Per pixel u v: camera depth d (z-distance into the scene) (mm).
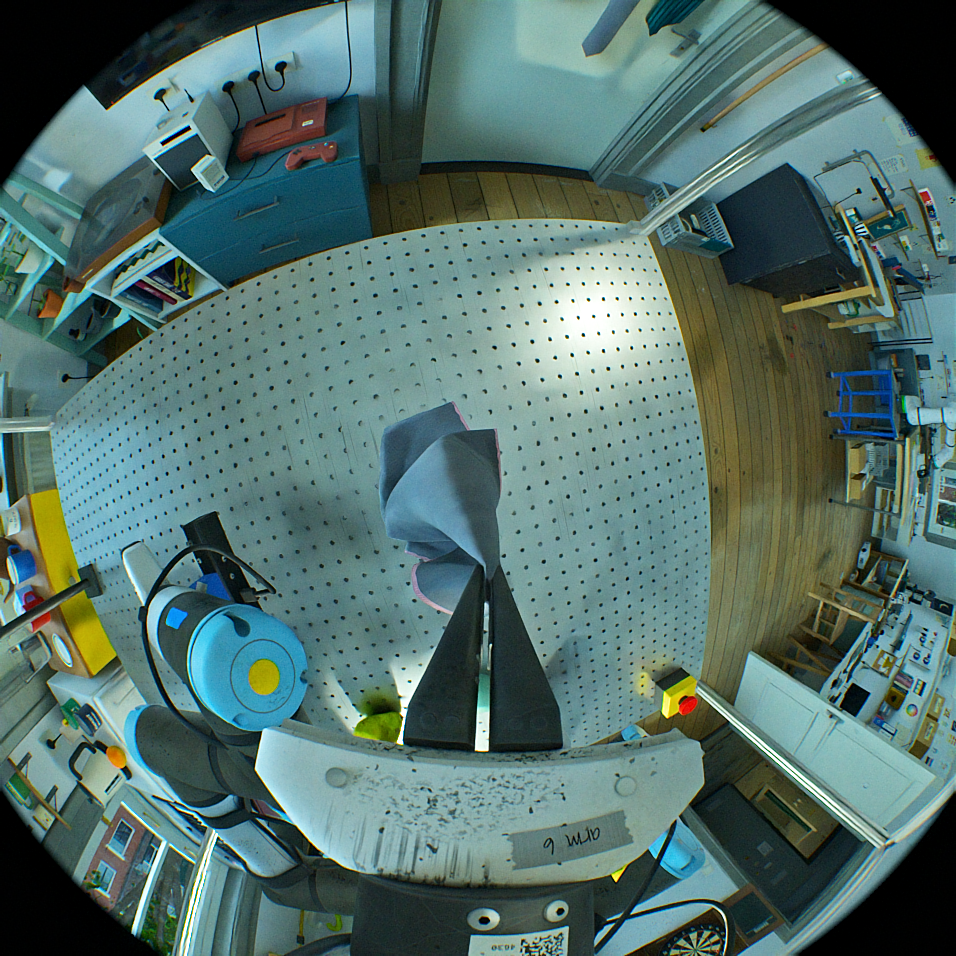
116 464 307
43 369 454
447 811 54
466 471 259
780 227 865
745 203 984
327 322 353
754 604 1789
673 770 58
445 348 383
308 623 397
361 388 373
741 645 1835
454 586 158
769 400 1578
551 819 52
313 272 338
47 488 501
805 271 938
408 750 77
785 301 1547
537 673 95
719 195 1103
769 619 1881
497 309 387
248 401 347
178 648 108
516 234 375
